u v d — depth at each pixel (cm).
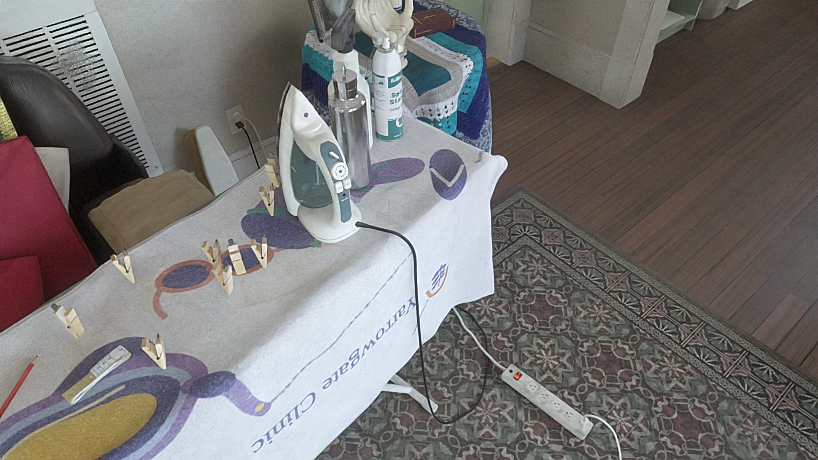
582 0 285.5
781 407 179.9
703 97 303.4
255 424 98.7
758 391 183.8
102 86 174.6
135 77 192.9
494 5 314.7
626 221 239.3
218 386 88.1
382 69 119.1
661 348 195.4
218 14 199.9
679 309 206.7
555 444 172.5
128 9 179.6
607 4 275.9
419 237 113.4
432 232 116.9
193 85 208.4
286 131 101.3
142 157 196.5
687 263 222.8
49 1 153.2
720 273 219.0
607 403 181.6
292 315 97.2
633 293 212.1
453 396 183.9
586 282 216.0
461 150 129.1
